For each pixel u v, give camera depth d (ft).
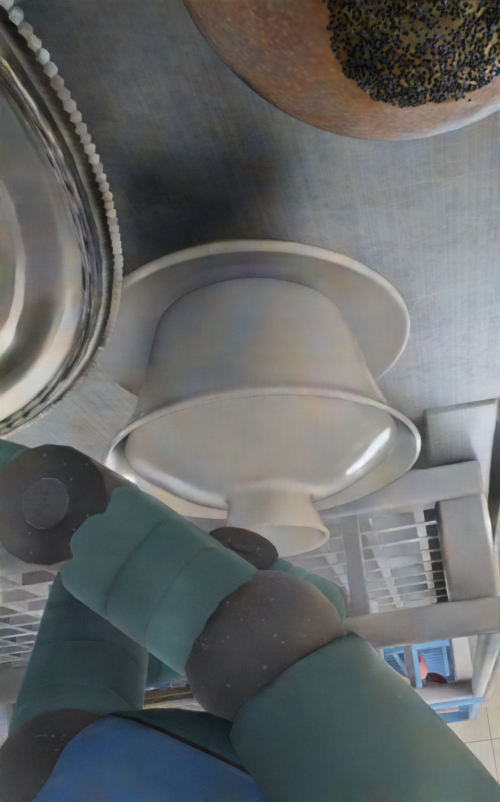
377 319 0.858
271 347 0.716
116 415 1.127
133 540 0.339
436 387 1.176
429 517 1.703
